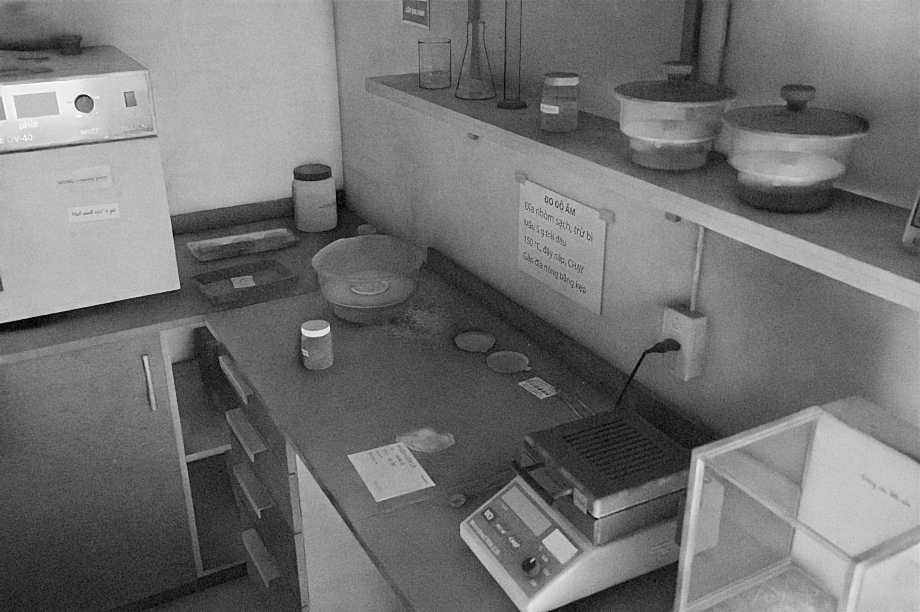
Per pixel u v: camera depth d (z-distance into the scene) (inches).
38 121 76.34
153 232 84.36
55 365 80.35
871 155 46.08
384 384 71.74
